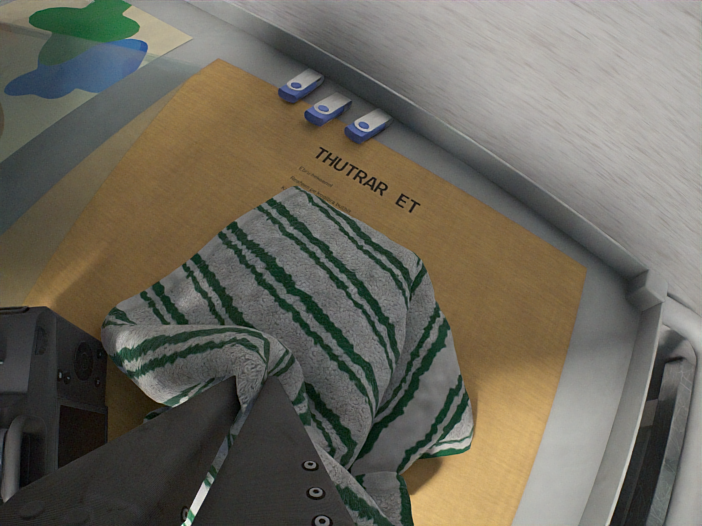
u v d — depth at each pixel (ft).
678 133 0.824
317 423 0.571
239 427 0.377
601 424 0.812
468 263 0.918
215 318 0.669
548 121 1.033
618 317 0.962
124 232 0.774
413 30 1.062
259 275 0.673
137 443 0.259
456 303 0.862
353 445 0.539
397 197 0.964
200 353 0.442
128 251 0.758
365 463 0.618
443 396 0.660
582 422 0.806
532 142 1.113
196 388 0.530
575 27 0.806
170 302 0.717
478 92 1.097
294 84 1.035
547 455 0.757
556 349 0.861
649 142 0.891
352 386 0.580
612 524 3.322
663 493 1.018
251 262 0.697
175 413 0.314
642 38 0.729
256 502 0.205
